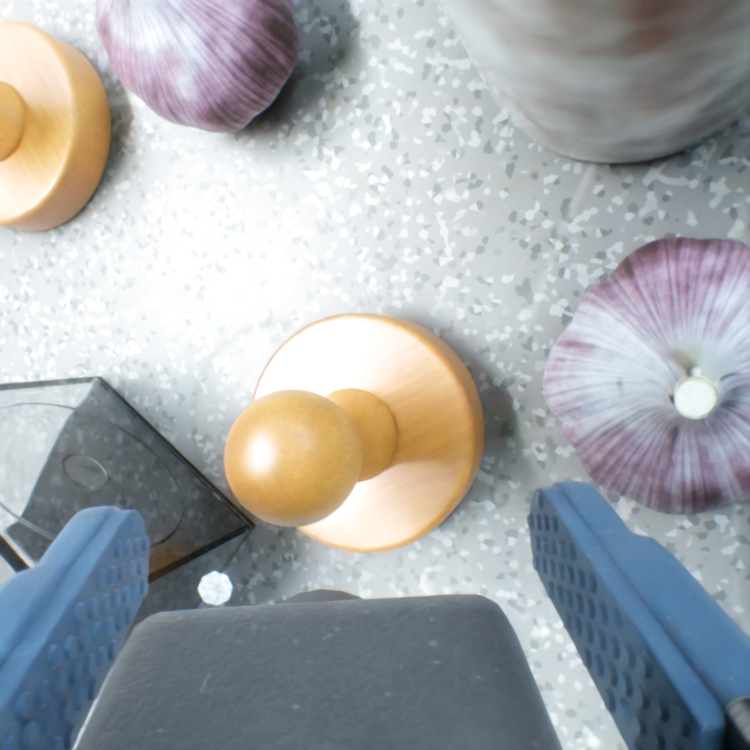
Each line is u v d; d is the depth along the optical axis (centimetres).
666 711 7.2
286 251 19.7
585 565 9.6
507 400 17.7
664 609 8.1
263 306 20.1
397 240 18.5
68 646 8.6
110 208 21.9
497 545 18.0
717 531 16.1
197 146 20.6
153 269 21.5
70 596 9.0
